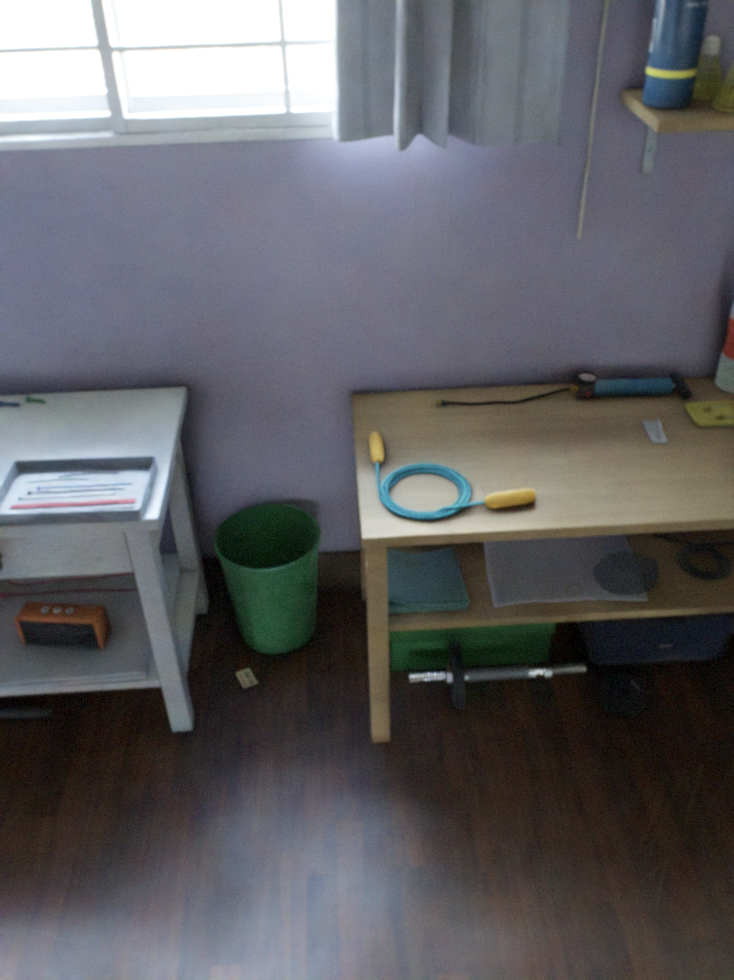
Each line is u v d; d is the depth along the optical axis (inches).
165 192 60.64
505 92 52.70
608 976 53.94
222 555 70.32
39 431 64.18
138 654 66.73
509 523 56.37
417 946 55.66
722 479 59.57
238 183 60.55
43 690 65.79
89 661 66.27
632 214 63.32
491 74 52.08
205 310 65.87
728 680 72.18
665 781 64.76
